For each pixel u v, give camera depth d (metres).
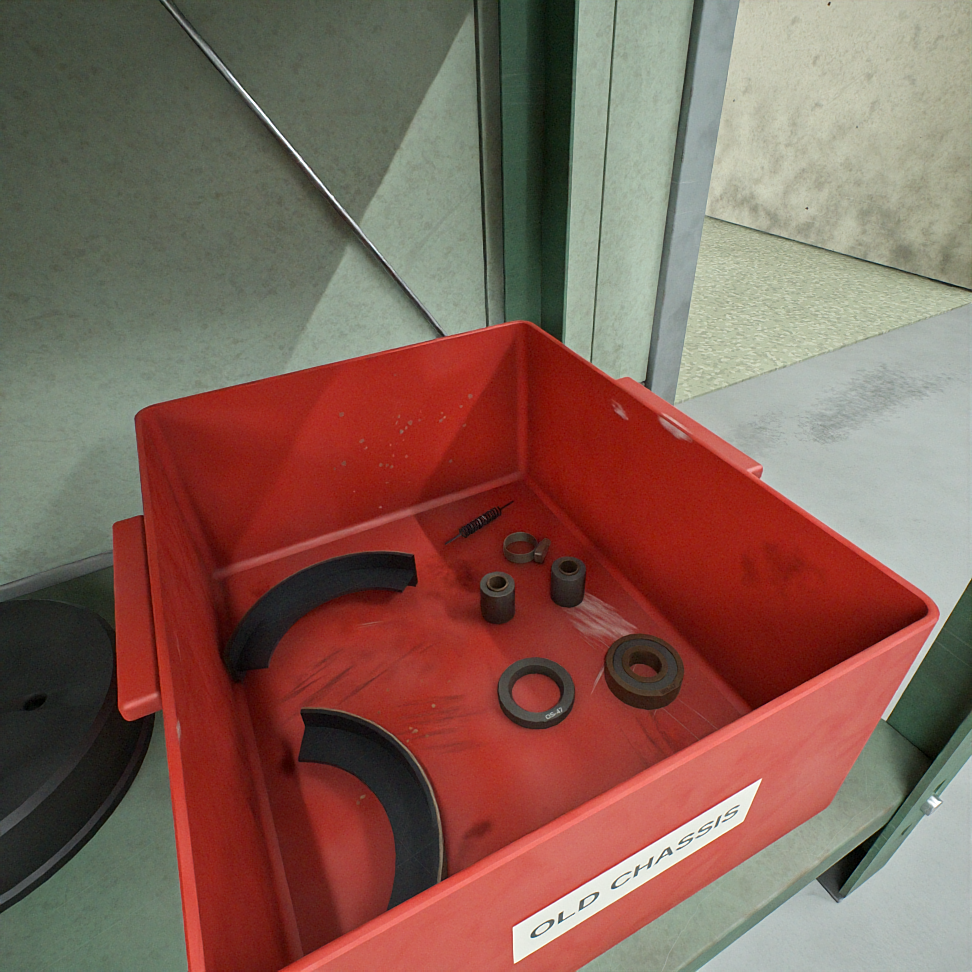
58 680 0.358
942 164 1.172
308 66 0.407
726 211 1.608
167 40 0.368
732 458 0.339
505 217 0.510
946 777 0.336
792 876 0.309
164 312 0.442
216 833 0.223
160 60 0.371
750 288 1.261
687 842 0.248
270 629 0.416
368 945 0.168
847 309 1.162
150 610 0.265
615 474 0.433
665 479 0.383
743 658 0.366
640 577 0.444
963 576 0.626
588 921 0.246
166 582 0.288
